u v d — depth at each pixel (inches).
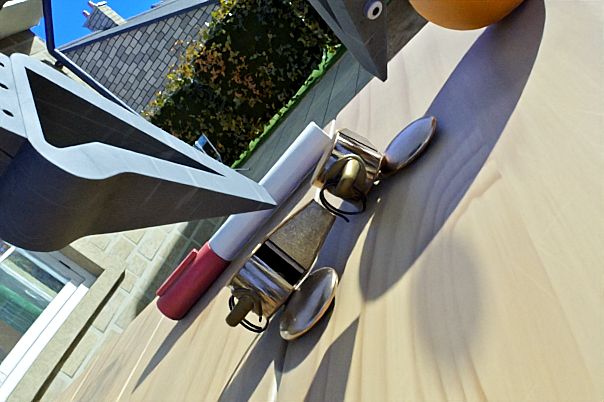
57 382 90.90
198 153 5.65
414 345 3.75
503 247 3.68
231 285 6.03
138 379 10.50
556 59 4.92
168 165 4.77
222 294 9.52
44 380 87.62
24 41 148.30
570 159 3.71
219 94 322.76
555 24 5.46
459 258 4.03
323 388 4.38
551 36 5.35
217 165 5.72
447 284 3.93
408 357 3.72
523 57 5.60
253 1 285.46
